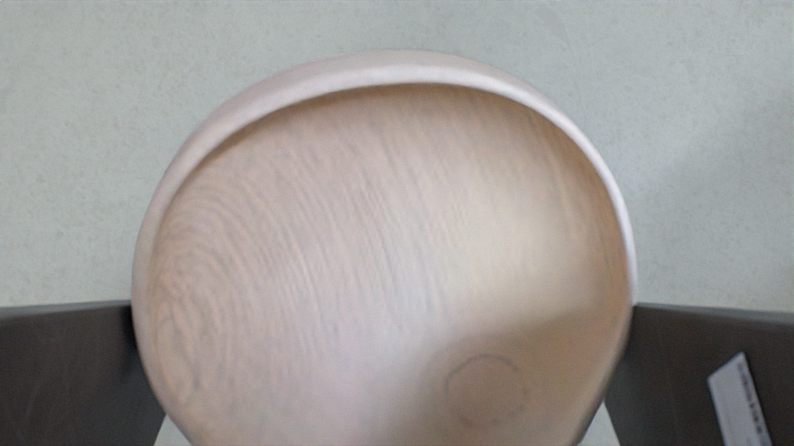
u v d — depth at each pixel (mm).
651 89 348
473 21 353
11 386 65
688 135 345
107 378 88
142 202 349
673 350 87
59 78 355
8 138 353
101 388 86
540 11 352
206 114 352
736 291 338
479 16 353
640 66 349
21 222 350
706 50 349
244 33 355
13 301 346
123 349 93
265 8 356
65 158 352
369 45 353
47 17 358
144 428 101
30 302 346
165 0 357
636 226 342
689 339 82
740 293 338
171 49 355
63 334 76
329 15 355
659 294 339
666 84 348
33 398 69
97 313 85
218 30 355
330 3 355
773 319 68
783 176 343
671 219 342
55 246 348
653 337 94
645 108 347
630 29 350
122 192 350
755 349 67
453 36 352
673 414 87
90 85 355
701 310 86
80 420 80
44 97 355
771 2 350
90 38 357
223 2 356
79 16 358
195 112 352
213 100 352
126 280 346
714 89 347
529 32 351
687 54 349
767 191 342
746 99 346
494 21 352
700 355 79
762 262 339
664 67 348
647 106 347
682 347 84
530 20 352
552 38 351
